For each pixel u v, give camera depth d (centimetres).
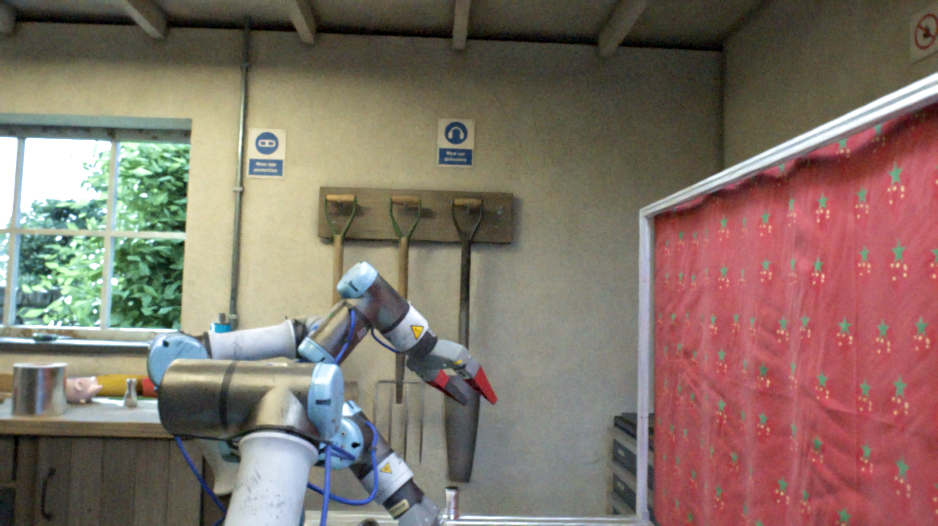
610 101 285.7
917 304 72.4
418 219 269.3
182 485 206.9
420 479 271.9
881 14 184.6
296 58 280.3
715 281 125.8
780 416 102.4
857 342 85.0
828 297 90.3
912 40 171.4
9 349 265.8
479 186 280.7
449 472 264.0
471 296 277.6
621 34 261.8
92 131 294.1
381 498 93.6
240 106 275.7
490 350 276.6
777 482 102.2
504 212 276.9
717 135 287.1
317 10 271.4
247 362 70.0
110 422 205.2
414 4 263.8
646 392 160.7
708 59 289.1
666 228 155.5
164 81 277.0
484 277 278.3
